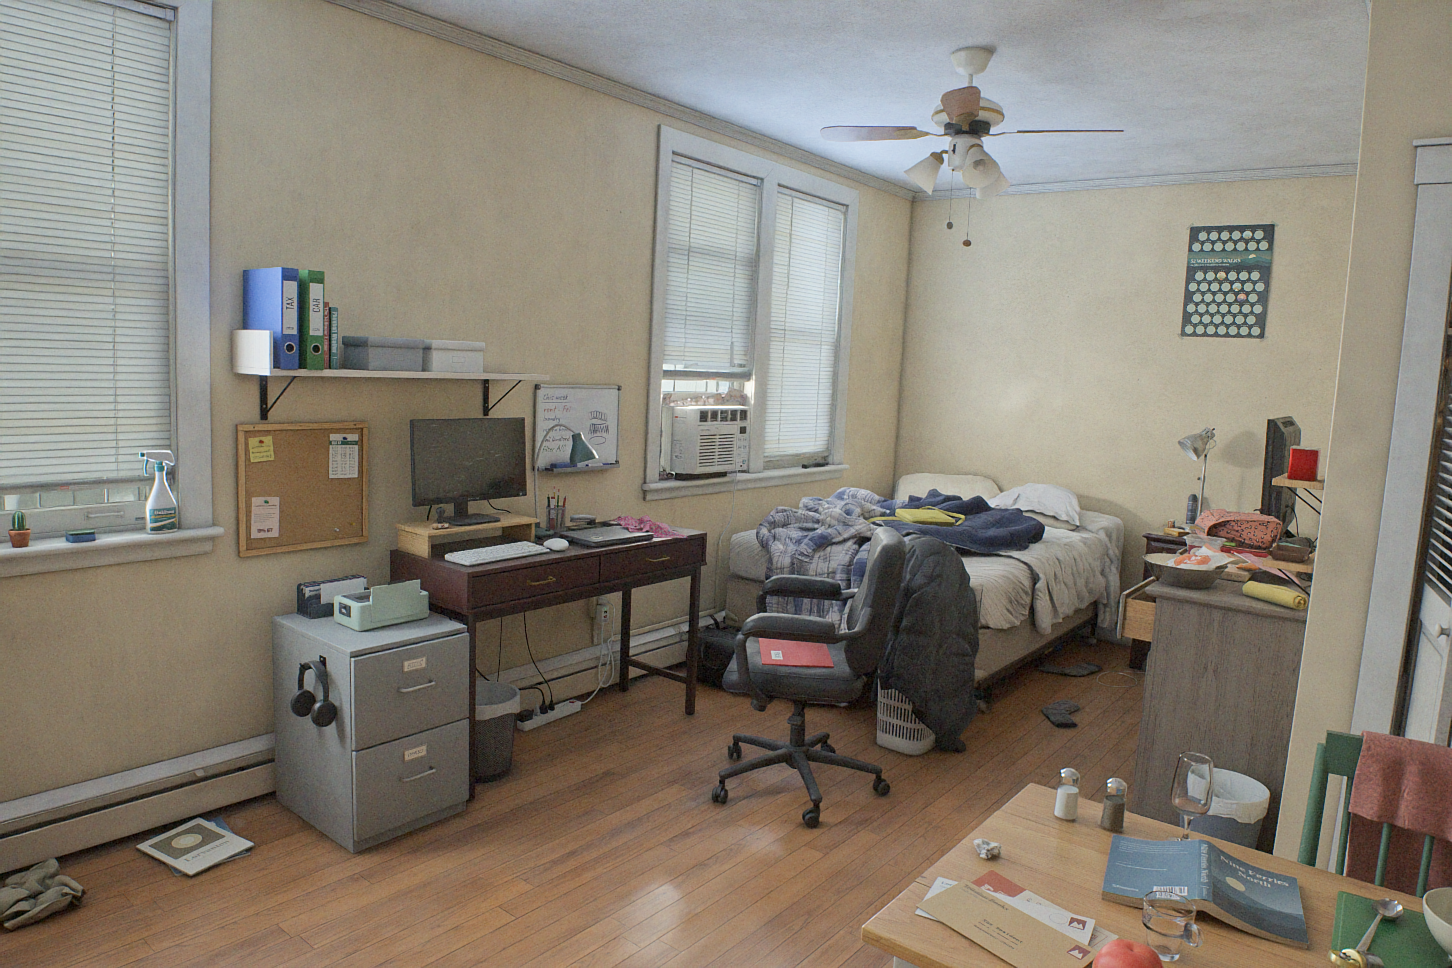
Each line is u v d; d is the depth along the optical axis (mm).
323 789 2829
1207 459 5049
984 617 3911
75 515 2614
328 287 3077
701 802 3207
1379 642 2392
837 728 3936
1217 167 4790
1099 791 3416
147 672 2760
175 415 2746
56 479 2543
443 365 3229
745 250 4805
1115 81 3529
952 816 3181
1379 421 2379
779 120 4401
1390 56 2299
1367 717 2418
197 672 2878
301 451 3057
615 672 4280
